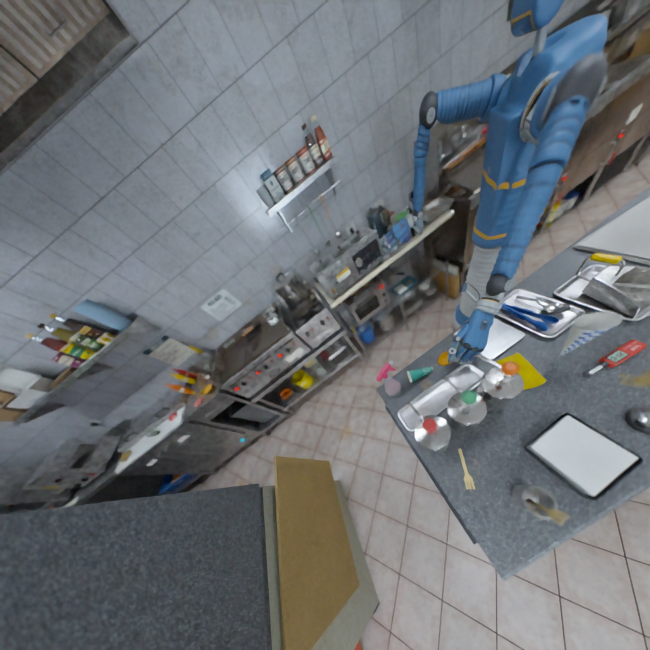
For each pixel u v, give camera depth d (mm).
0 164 826
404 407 788
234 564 646
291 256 1614
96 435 1864
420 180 1103
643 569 854
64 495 1646
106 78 827
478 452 613
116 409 1787
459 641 965
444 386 771
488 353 746
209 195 1182
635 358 566
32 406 1306
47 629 368
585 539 960
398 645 1044
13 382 1287
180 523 608
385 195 1638
